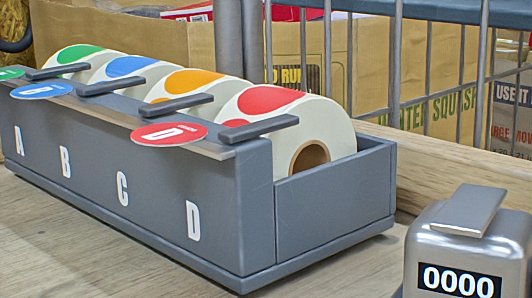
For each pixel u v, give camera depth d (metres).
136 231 0.371
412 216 0.402
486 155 0.370
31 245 0.383
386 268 0.346
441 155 0.378
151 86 0.417
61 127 0.407
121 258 0.365
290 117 0.317
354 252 0.363
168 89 0.382
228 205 0.307
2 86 0.455
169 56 1.585
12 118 0.455
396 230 0.386
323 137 0.346
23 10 2.333
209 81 0.374
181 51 1.547
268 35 0.558
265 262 0.319
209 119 0.374
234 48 0.591
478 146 0.443
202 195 0.320
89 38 1.826
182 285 0.337
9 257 0.370
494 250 0.265
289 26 1.507
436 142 0.392
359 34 1.504
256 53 0.607
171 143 0.301
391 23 0.726
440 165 0.380
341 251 0.365
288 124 0.315
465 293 0.273
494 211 0.270
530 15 0.426
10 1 2.300
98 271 0.353
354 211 0.352
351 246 0.370
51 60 0.471
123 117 0.345
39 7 1.984
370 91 1.564
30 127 0.438
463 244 0.270
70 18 1.877
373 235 0.366
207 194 0.317
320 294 0.326
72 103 0.374
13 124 0.456
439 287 0.277
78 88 0.383
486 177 0.361
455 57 1.739
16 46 2.250
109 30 1.748
